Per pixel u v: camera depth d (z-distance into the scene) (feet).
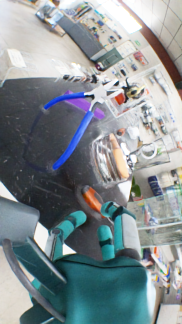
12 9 4.145
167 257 5.007
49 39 7.546
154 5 4.460
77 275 0.168
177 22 4.427
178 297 8.521
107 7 9.046
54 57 7.182
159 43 10.773
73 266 0.186
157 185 7.841
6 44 3.775
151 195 9.063
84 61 12.343
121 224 0.333
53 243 0.367
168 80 9.818
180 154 6.441
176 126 12.235
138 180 8.610
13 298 1.854
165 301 9.273
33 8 7.213
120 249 0.258
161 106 11.684
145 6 5.592
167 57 11.664
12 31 4.152
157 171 7.670
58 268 0.169
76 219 0.551
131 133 1.917
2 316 1.293
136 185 8.764
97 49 12.866
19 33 4.651
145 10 6.357
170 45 8.882
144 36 10.844
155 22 7.216
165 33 7.599
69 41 11.452
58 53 7.899
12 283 2.090
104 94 0.431
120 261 0.208
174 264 5.002
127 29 10.985
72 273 0.171
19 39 4.595
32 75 4.975
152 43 11.152
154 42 10.946
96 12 9.567
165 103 11.095
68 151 0.546
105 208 0.535
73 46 11.729
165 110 11.791
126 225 0.320
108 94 0.426
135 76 10.877
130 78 10.212
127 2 7.214
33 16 6.617
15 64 0.630
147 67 9.867
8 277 2.104
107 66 15.503
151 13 6.109
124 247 0.255
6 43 3.774
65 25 11.154
